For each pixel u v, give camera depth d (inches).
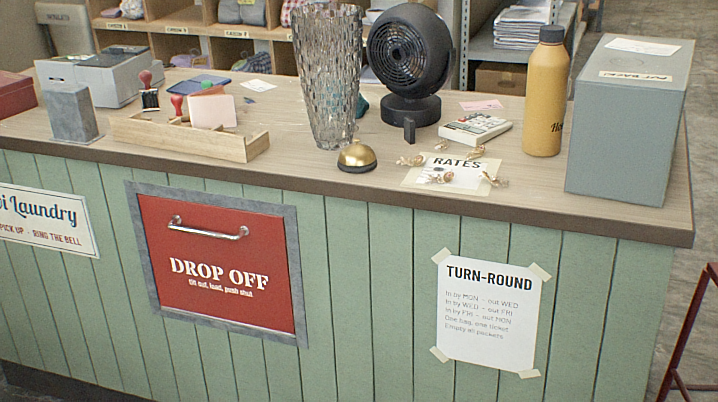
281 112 69.92
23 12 145.32
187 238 65.77
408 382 64.20
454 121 63.85
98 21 140.01
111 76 70.47
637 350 54.09
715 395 83.08
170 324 72.41
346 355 65.46
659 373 86.70
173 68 84.46
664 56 52.30
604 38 57.15
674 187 52.79
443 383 62.76
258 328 68.05
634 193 50.17
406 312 60.53
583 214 49.70
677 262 108.03
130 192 65.60
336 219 58.65
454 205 52.72
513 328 57.22
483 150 58.95
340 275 61.28
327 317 64.12
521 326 56.85
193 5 149.31
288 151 61.36
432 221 55.38
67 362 82.42
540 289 54.62
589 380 56.94
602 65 50.94
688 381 85.30
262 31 127.90
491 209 51.76
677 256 109.50
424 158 57.32
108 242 70.08
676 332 93.45
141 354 76.51
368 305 61.71
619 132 48.70
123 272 71.54
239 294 66.71
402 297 59.93
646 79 47.67
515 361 58.68
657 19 236.95
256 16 129.08
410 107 64.76
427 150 60.45
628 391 56.11
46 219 71.45
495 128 62.26
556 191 52.92
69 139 64.93
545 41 54.52
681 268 106.57
